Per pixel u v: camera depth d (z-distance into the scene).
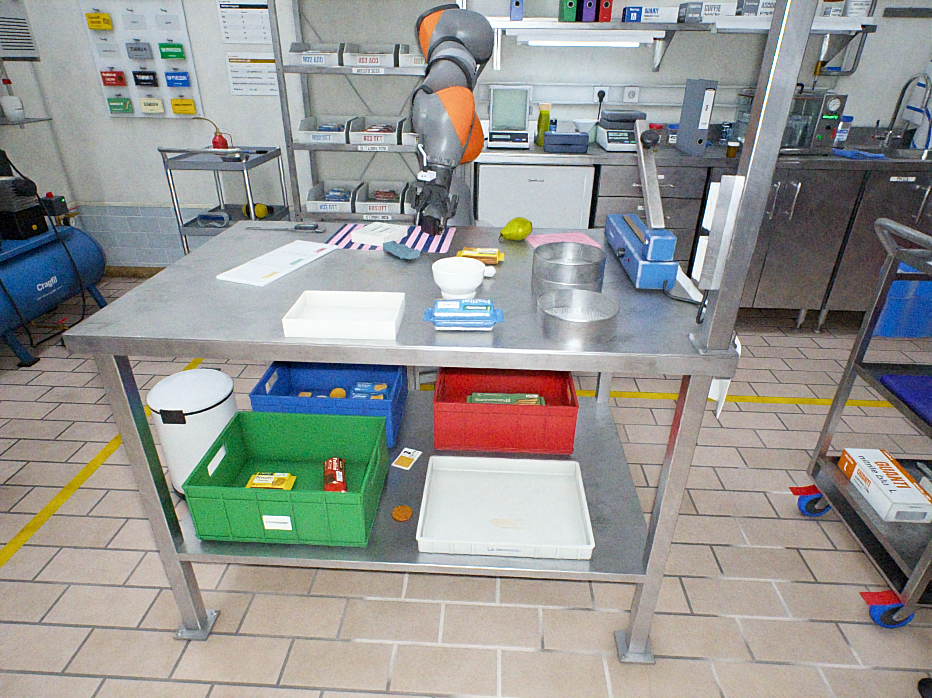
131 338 1.008
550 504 1.445
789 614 1.495
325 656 1.374
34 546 1.667
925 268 1.340
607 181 2.686
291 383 1.902
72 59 3.084
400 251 1.395
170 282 1.244
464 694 1.297
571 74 3.001
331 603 1.507
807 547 1.701
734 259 0.902
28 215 2.730
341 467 1.475
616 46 2.930
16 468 1.977
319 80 3.073
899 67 2.913
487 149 2.742
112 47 3.035
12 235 2.698
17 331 2.939
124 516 1.779
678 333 1.045
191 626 1.418
